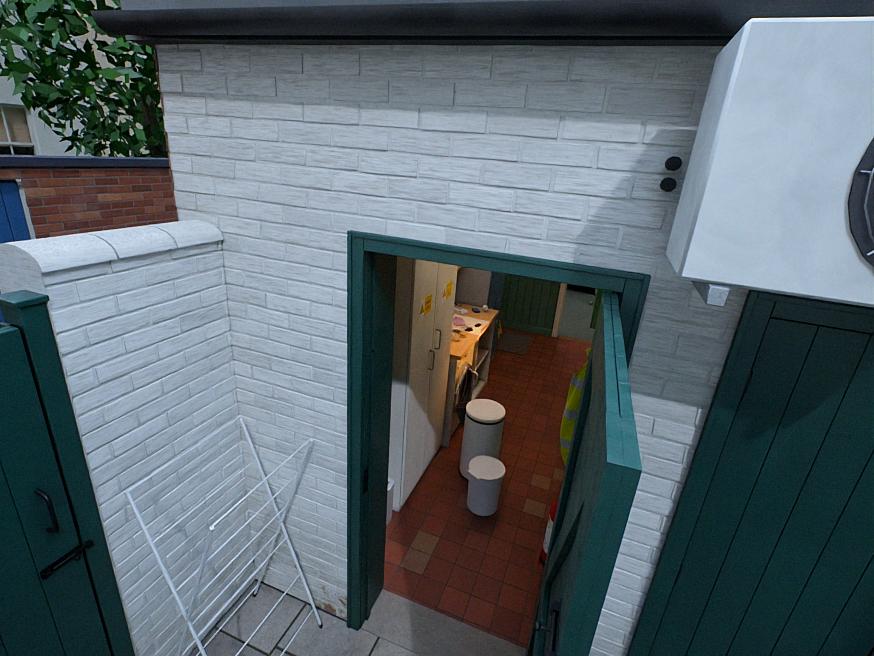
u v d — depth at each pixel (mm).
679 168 1234
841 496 1344
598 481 639
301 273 1796
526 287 6466
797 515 1406
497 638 2382
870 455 1286
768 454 1380
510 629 2433
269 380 2049
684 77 1165
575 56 1239
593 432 849
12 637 1416
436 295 2954
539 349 6071
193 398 1910
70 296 1383
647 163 1253
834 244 840
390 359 2058
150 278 1618
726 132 845
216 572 2260
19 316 1271
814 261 858
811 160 814
